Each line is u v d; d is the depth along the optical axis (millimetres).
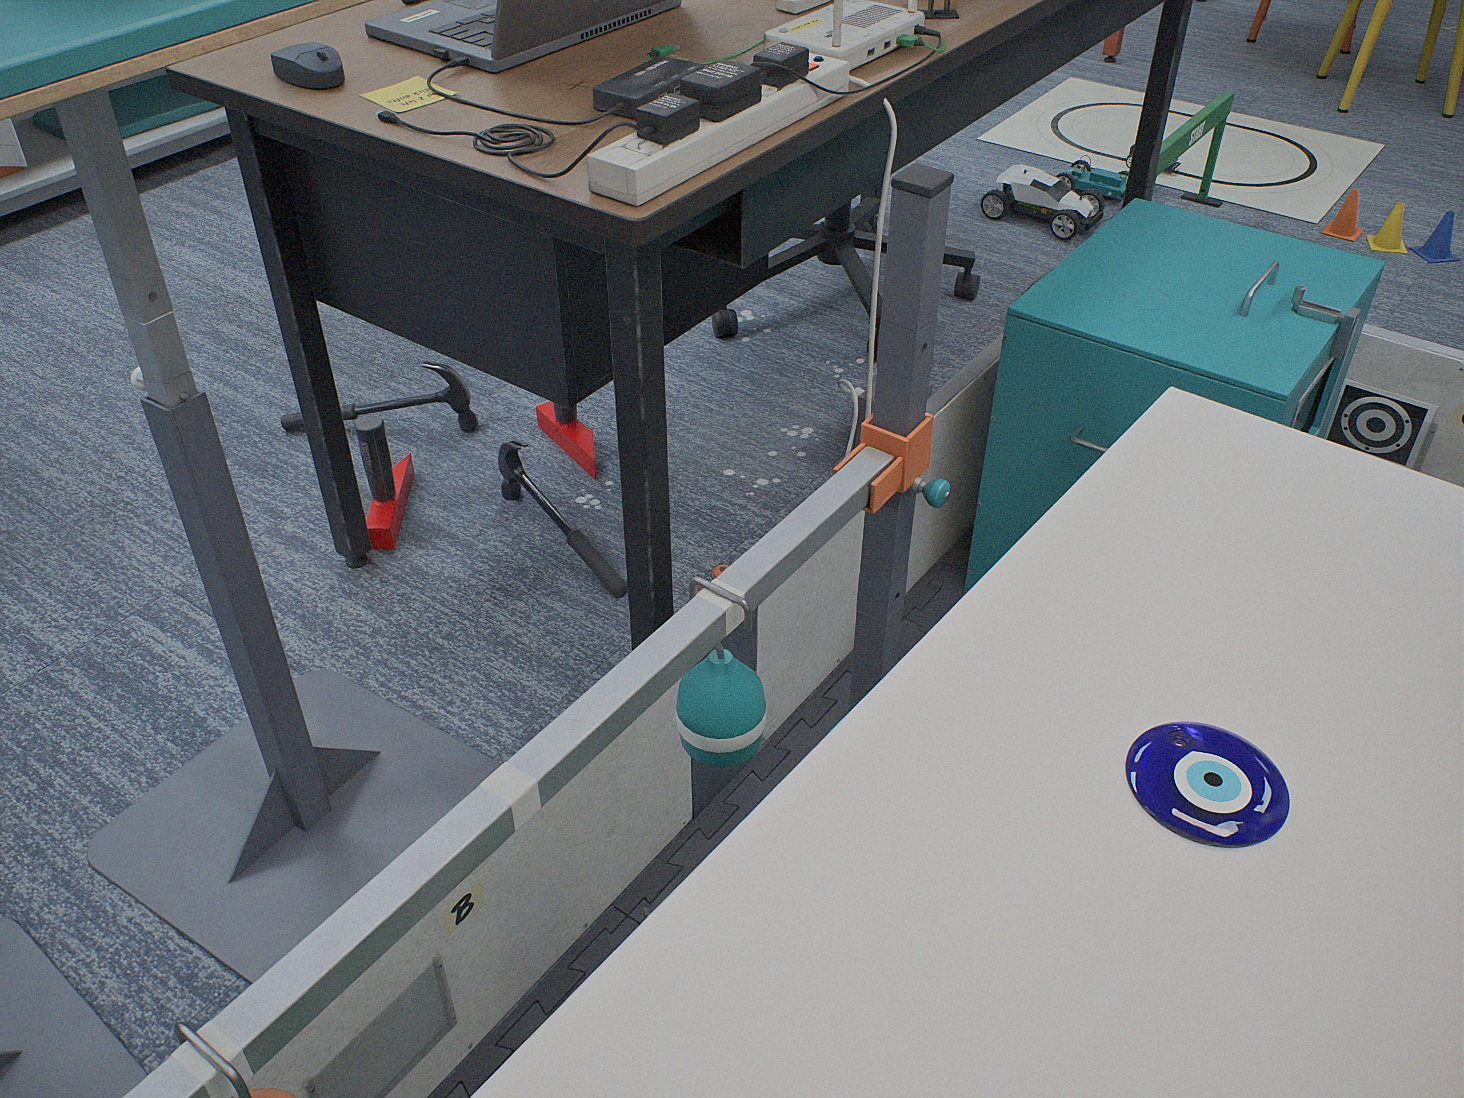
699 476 2081
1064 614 656
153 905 1430
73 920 1424
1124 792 565
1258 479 748
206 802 1544
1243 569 684
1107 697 610
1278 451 770
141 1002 1345
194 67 1435
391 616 1817
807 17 1474
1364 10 4032
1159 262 1644
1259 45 3769
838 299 2551
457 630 1794
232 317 2501
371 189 1471
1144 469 756
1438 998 486
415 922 669
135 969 1376
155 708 1678
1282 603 662
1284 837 545
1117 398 1525
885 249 2477
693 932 509
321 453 1765
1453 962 498
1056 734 592
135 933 1411
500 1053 1288
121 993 1353
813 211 1412
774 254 2708
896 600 1078
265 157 1503
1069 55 1836
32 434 2183
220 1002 1345
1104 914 515
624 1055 469
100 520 1994
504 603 1838
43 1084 1266
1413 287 2583
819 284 2601
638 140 1168
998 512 1726
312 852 1486
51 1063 1284
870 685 1133
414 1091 1231
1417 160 3092
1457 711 602
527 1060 467
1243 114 3325
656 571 1448
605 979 493
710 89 1183
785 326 2466
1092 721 598
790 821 553
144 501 2033
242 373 2337
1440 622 651
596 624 1803
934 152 3141
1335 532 709
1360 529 711
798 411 2231
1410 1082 460
